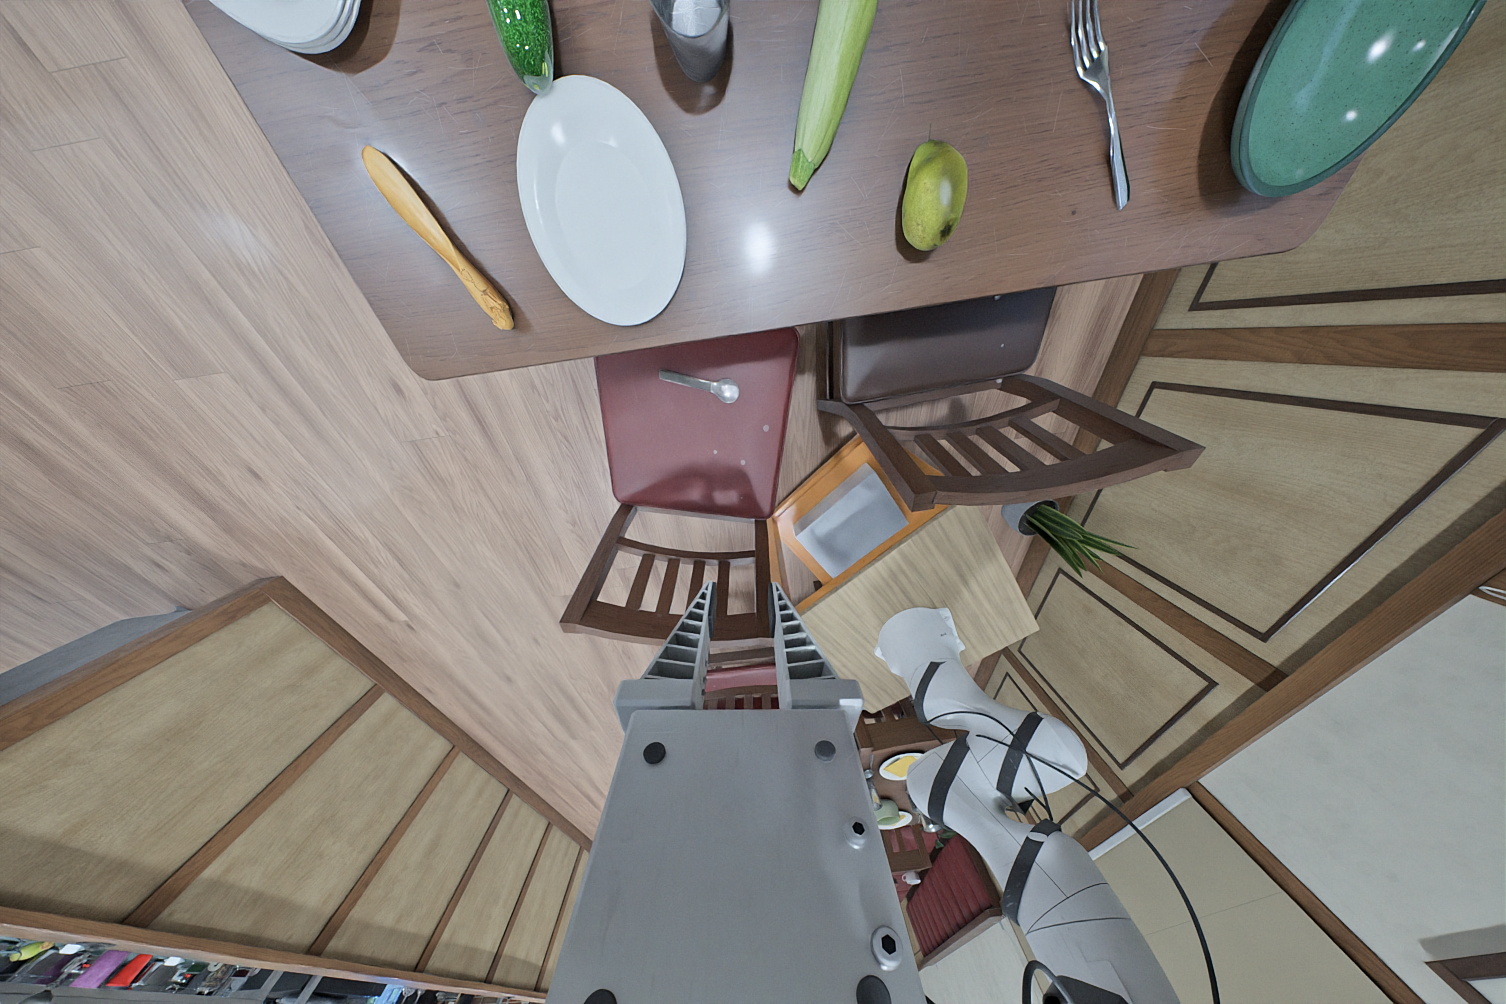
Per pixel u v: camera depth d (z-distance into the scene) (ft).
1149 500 3.443
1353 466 2.240
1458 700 1.984
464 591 5.160
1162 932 3.747
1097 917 1.199
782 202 1.304
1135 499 3.572
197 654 4.115
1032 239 1.391
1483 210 1.769
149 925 3.627
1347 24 1.101
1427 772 2.106
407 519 4.444
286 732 4.773
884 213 1.331
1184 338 3.019
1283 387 2.497
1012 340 2.337
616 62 1.106
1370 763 2.310
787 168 1.254
